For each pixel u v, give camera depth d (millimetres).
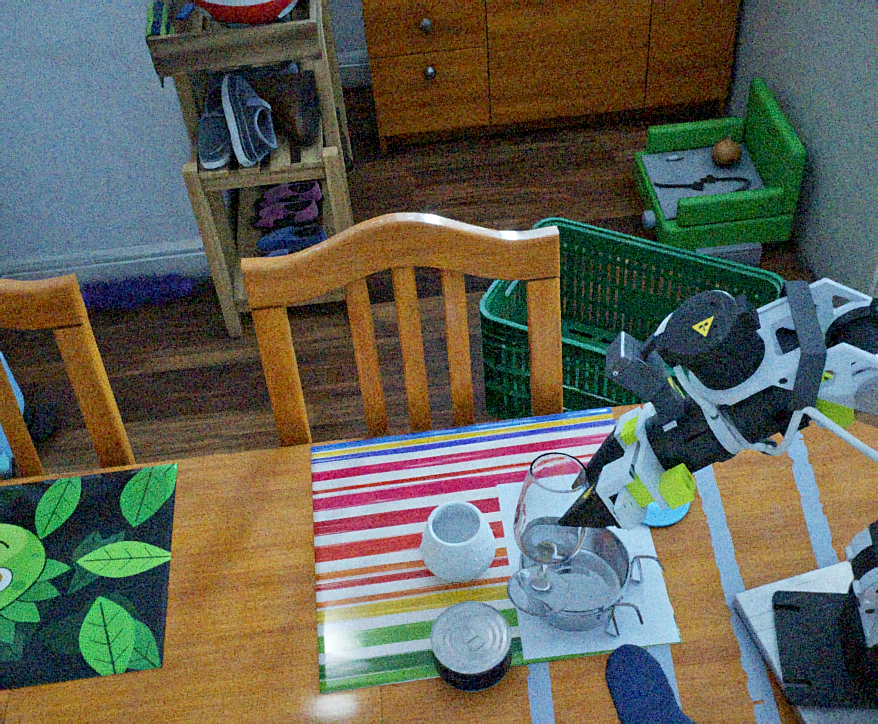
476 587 1231
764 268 2688
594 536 1230
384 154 3146
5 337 2694
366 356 1383
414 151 3148
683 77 3042
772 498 1291
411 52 2903
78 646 1211
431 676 1156
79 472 1395
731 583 1213
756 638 1150
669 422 875
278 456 1390
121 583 1267
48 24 2308
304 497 1340
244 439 2402
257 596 1243
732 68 3096
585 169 3030
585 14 2876
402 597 1228
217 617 1227
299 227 2668
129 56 2378
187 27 2297
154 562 1285
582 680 1142
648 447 873
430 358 2543
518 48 2927
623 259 2375
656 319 2448
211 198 2556
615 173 3007
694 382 845
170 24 2215
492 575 1241
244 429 2424
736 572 1223
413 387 1415
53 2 2275
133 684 1174
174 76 2325
